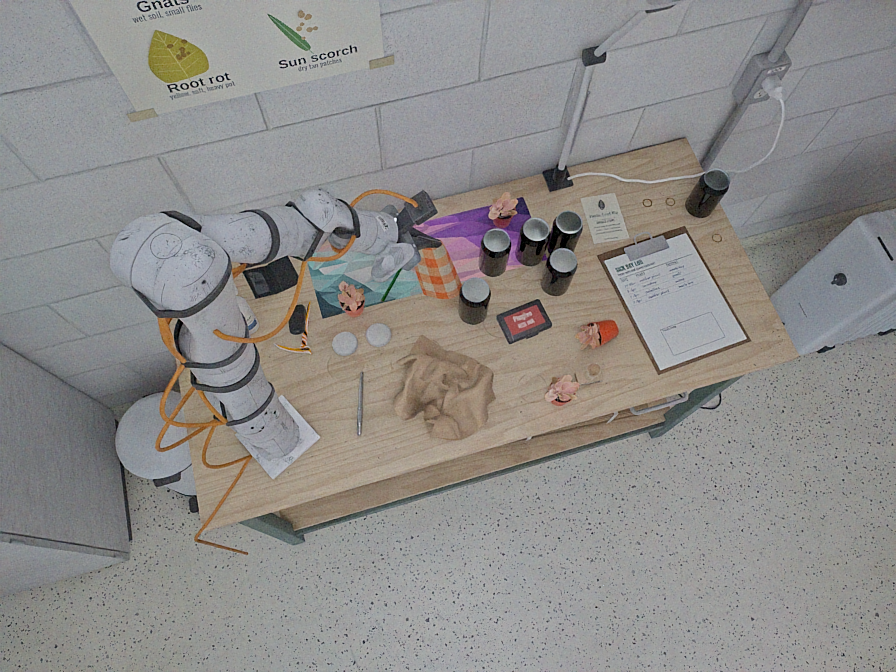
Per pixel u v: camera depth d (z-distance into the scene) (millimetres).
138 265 709
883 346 2408
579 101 1375
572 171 1650
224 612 2075
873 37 1542
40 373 1802
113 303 1643
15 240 1333
